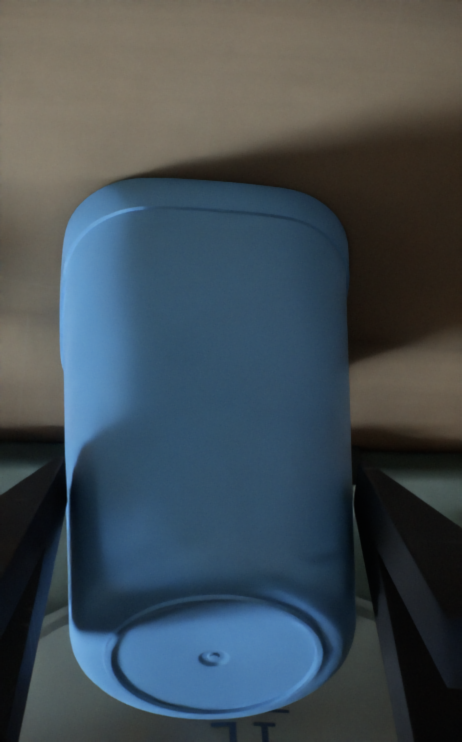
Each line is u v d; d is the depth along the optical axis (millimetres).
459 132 247
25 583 188
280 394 215
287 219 249
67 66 233
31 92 237
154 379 215
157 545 192
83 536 204
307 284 238
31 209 257
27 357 287
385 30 230
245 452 204
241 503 196
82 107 240
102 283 236
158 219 244
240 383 215
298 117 244
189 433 206
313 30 230
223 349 220
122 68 234
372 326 284
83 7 224
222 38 230
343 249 257
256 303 230
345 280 257
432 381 298
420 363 293
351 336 286
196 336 222
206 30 229
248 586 190
